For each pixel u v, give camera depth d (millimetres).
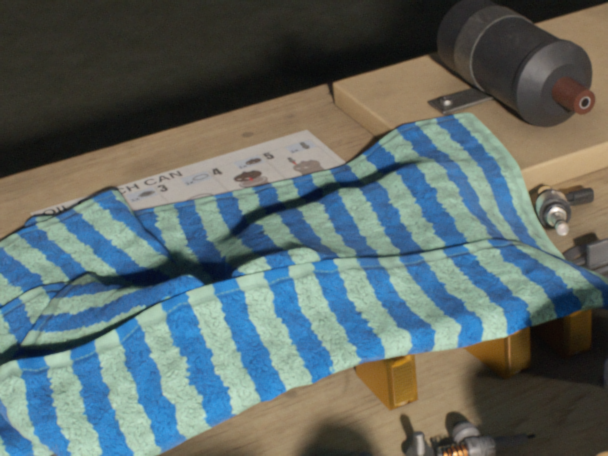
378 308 771
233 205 966
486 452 717
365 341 744
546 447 726
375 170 974
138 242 907
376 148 997
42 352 807
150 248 900
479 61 1000
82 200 1003
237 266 808
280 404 779
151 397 732
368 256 816
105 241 917
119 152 1063
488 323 758
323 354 740
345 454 737
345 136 1049
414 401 770
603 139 964
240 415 774
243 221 943
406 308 773
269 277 770
